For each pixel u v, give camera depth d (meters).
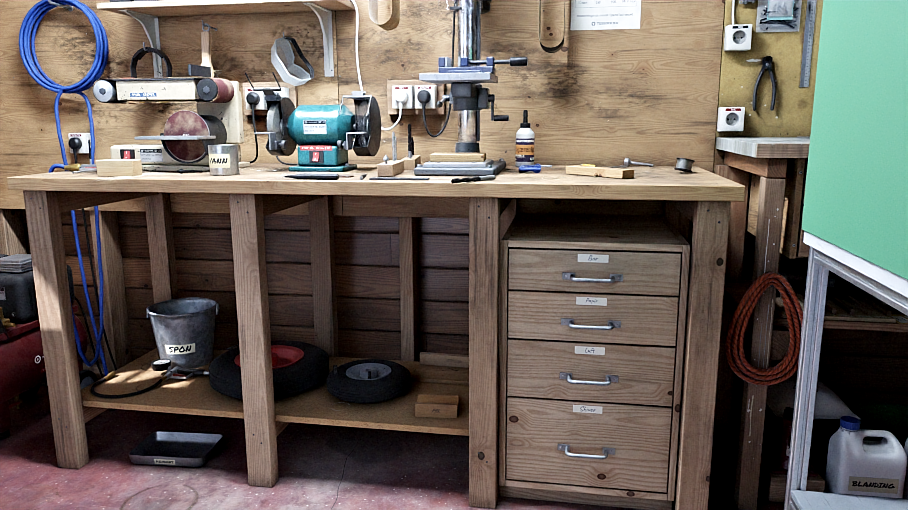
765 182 1.657
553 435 1.797
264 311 1.859
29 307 2.279
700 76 2.086
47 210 1.898
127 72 2.415
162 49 2.376
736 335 1.700
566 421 1.783
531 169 1.905
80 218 2.687
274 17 2.285
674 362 1.704
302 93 2.317
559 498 1.862
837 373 2.291
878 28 1.101
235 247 1.818
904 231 1.000
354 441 2.218
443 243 2.445
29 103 2.507
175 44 2.364
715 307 1.627
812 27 2.006
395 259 2.488
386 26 2.124
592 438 1.780
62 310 1.964
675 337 1.691
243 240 1.810
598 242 1.682
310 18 2.264
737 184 1.571
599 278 1.696
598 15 2.104
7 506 1.856
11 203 2.601
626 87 2.130
